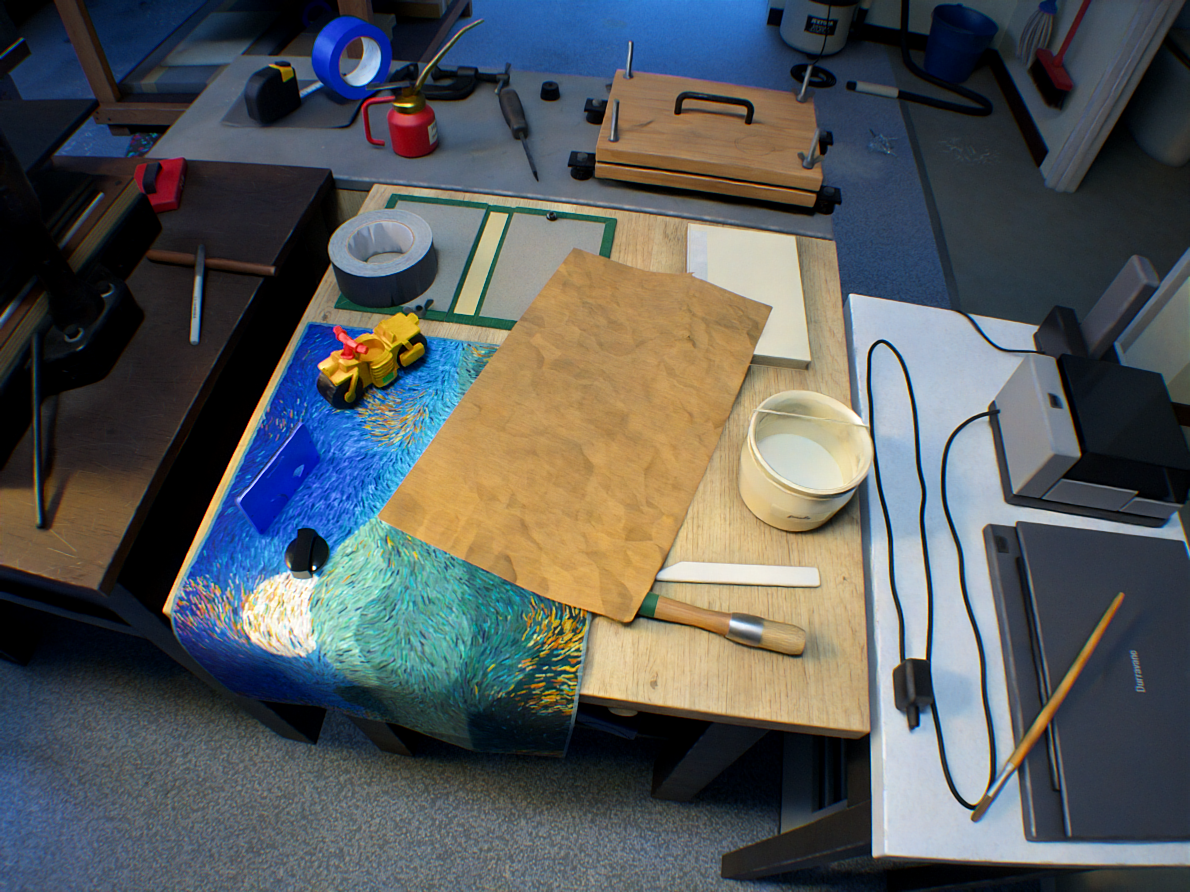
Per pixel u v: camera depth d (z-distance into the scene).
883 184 2.318
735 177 0.934
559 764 1.269
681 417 0.766
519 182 0.989
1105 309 0.756
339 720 1.291
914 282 2.044
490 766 1.261
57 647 1.323
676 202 0.978
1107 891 1.143
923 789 0.561
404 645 0.610
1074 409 0.698
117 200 0.794
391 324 0.761
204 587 0.626
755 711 0.596
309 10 2.548
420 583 0.646
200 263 0.816
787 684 0.610
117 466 0.679
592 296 0.859
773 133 0.968
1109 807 0.524
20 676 1.281
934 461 0.750
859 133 2.493
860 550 0.687
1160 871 1.158
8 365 0.667
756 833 1.212
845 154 2.406
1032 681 0.598
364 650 0.607
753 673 0.615
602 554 0.668
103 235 0.782
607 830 1.208
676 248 0.922
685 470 0.729
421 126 0.976
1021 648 0.615
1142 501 0.677
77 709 1.258
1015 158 2.486
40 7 3.075
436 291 0.856
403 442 0.733
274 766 1.235
